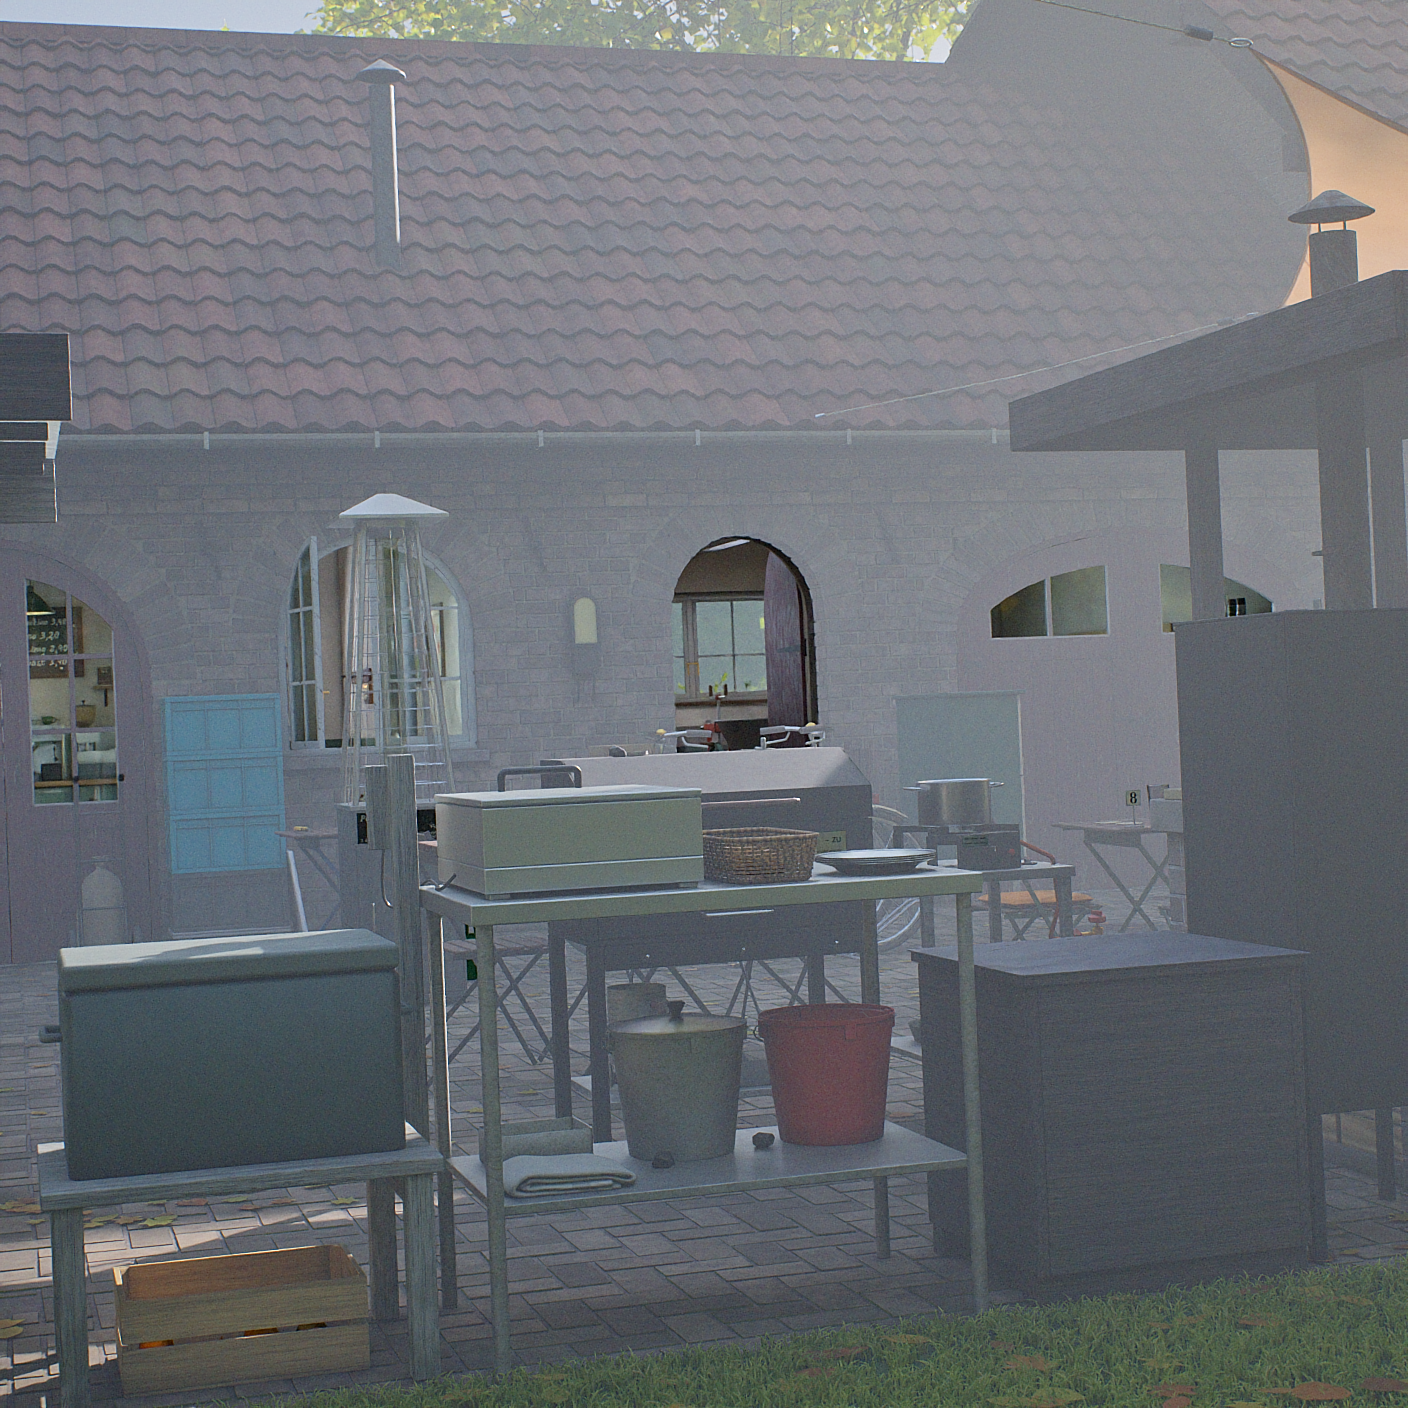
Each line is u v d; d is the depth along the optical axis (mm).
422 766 13028
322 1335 4235
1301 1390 3815
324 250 14008
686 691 20062
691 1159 4553
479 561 13147
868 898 4389
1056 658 14165
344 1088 4216
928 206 15680
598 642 13238
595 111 16052
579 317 13755
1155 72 17977
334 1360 4240
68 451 12138
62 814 12493
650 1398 3914
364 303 13532
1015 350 14369
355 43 16161
